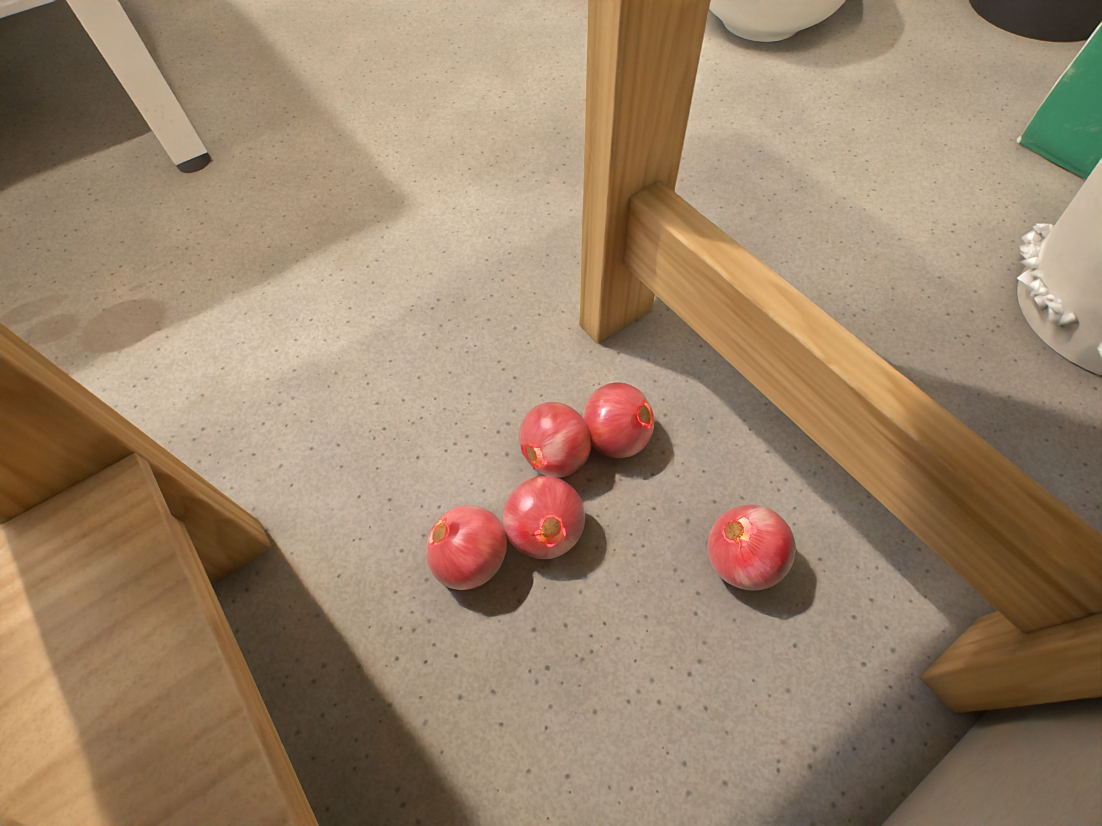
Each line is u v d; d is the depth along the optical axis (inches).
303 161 35.80
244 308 30.34
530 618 22.59
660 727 20.71
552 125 36.90
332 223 33.17
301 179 35.02
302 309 30.22
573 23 42.41
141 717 13.18
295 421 27.04
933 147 35.06
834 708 20.87
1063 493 24.50
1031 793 14.93
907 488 18.10
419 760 20.39
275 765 12.91
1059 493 24.51
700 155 35.21
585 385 27.60
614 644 22.07
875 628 22.12
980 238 31.47
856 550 23.56
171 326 29.88
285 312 30.15
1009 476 16.13
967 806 16.52
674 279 22.30
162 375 28.44
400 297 30.45
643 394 24.79
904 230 31.88
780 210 32.83
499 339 29.01
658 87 18.73
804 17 37.25
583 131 36.55
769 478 25.13
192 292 30.95
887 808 19.41
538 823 19.44
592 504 24.76
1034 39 40.11
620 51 16.82
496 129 36.84
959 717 20.64
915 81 38.18
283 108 38.39
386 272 31.30
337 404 27.42
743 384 27.43
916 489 17.81
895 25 41.32
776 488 24.91
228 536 21.81
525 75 39.51
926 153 34.82
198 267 31.80
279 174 35.28
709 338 22.48
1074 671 15.20
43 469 15.15
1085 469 24.99
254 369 28.49
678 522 24.29
